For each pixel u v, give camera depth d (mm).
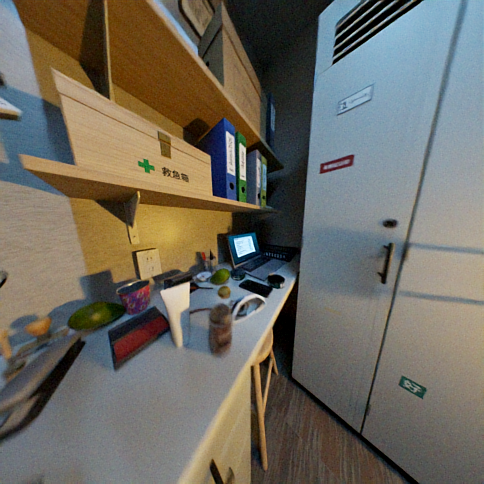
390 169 338
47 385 200
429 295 324
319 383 562
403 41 297
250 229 1078
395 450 416
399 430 402
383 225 361
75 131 190
